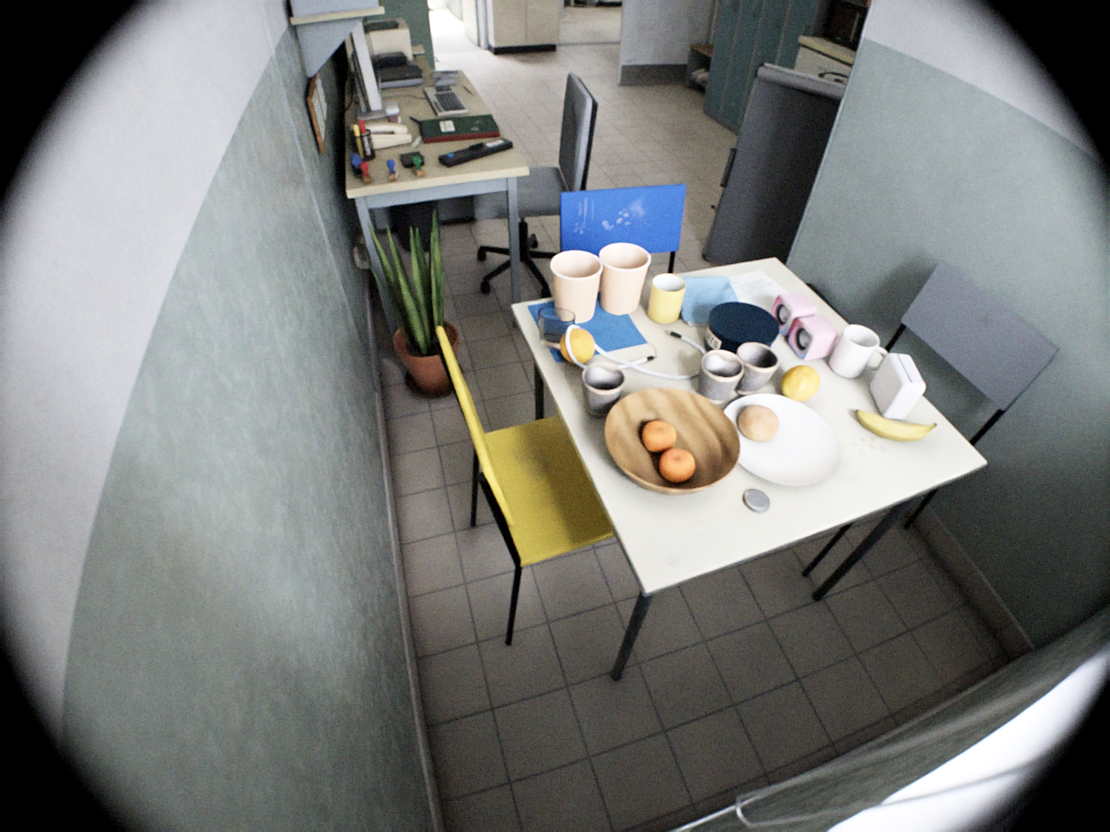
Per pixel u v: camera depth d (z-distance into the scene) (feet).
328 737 2.041
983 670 4.606
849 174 5.552
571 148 7.173
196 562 1.378
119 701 0.902
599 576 5.279
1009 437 4.414
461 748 4.211
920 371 5.269
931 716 3.848
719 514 2.976
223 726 1.277
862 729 4.312
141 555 1.124
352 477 3.906
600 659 4.737
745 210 8.422
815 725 4.346
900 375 3.301
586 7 27.394
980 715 0.466
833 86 6.735
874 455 3.286
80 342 1.039
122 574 1.034
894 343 5.106
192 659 1.226
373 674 3.098
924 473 3.195
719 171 11.983
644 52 15.868
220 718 1.274
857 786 1.958
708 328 3.846
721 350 3.768
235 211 2.320
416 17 9.911
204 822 1.035
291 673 1.854
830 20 9.860
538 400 4.896
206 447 1.606
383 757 2.789
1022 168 3.710
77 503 0.937
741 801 3.890
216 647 1.365
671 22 15.353
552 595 5.136
